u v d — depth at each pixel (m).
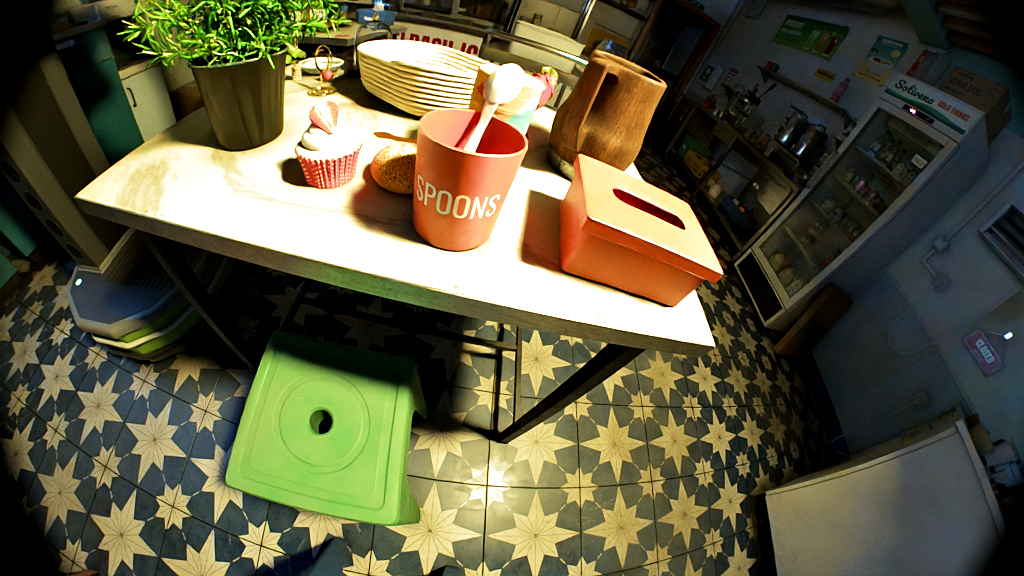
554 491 0.784
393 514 0.314
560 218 0.325
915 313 0.924
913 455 0.371
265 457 0.289
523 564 0.616
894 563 0.274
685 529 0.776
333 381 0.401
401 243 0.239
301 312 0.863
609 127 0.330
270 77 0.210
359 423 0.378
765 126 2.355
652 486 0.866
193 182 0.193
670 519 0.794
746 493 0.917
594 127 0.333
